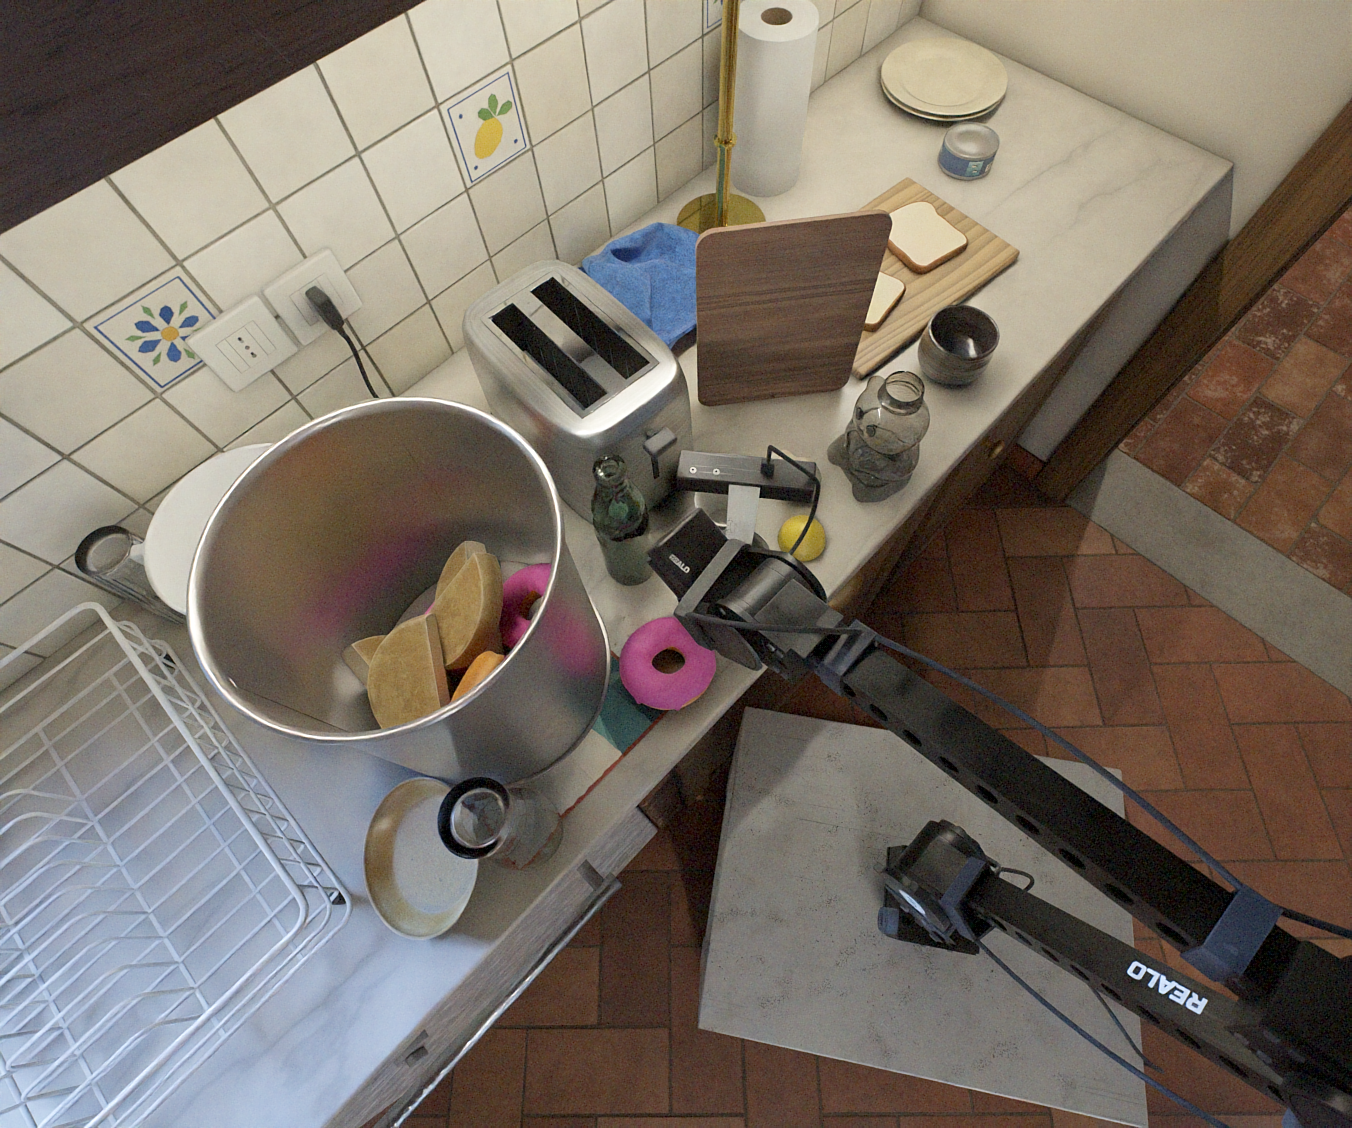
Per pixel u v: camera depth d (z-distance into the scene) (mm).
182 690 733
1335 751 1580
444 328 942
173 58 295
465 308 947
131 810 744
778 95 953
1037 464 1833
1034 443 1802
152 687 670
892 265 1010
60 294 600
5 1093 643
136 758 767
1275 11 956
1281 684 1647
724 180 979
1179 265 1260
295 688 590
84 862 663
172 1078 644
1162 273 1290
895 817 860
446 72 720
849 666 477
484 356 747
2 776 764
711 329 803
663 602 823
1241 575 1763
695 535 576
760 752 898
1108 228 1049
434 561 800
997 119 1160
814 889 830
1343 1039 308
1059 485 1815
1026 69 1212
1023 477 1900
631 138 967
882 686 465
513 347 744
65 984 658
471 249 890
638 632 774
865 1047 763
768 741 903
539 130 848
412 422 586
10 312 583
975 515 1857
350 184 722
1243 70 1020
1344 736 1593
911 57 1200
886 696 461
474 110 770
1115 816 390
